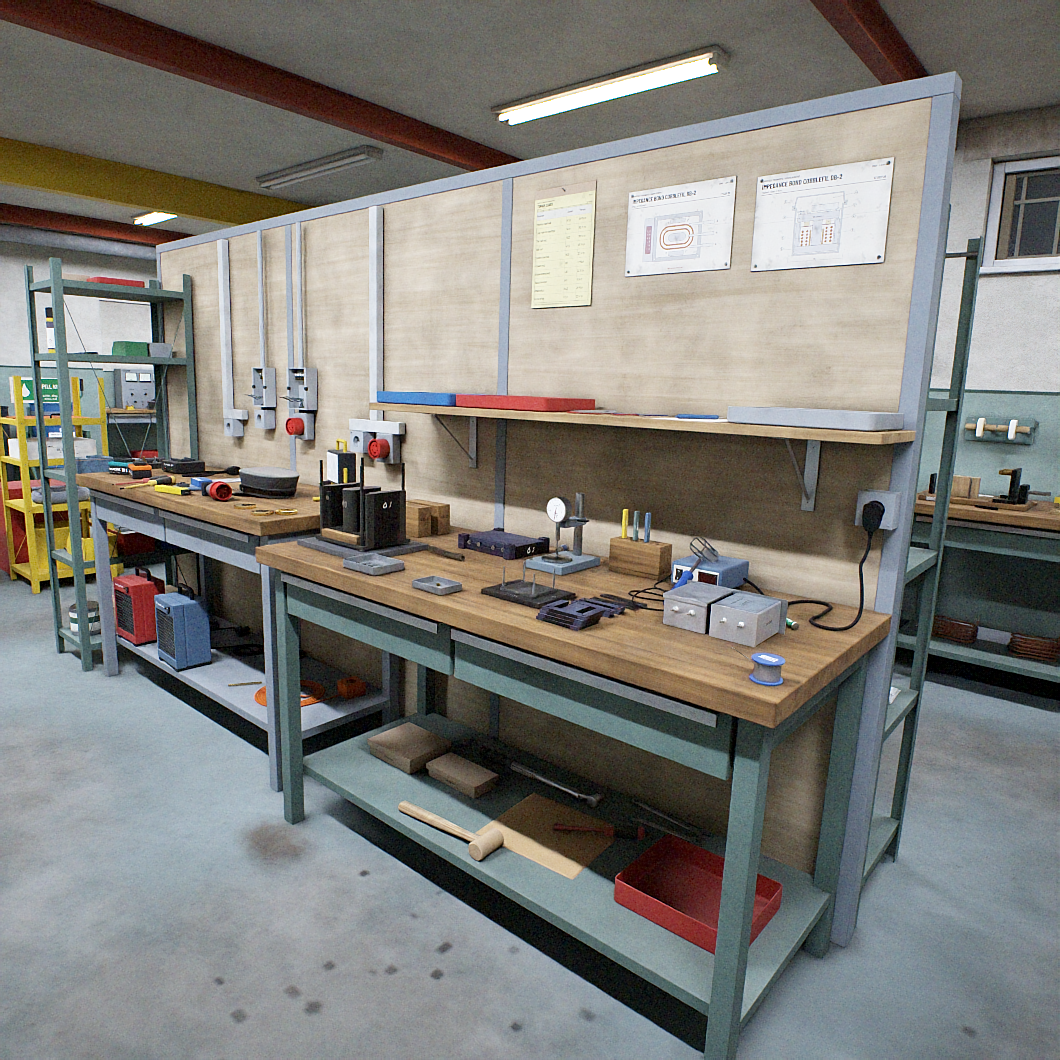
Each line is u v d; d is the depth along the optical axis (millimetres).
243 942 1744
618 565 1922
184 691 3149
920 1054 1488
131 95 3651
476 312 2310
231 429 3256
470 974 1676
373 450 2590
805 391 1690
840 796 1672
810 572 1735
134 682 3221
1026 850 2196
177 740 2719
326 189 5415
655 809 2038
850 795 1733
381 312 2581
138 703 3014
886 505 1558
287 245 2905
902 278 1531
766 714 1147
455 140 4191
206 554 2513
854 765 1718
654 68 3138
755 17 2718
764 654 1237
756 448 1783
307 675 2909
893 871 2088
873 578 1645
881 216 1538
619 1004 1604
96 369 7330
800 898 1696
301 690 2765
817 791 1788
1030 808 2430
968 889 2013
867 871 1896
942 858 2152
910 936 1830
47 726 2781
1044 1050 1497
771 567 1796
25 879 1924
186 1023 1510
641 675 1289
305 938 1766
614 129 3980
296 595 2048
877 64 2748
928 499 3447
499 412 1960
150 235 6965
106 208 6159
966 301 1868
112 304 10467
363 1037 1498
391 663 2697
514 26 2862
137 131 4196
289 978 1642
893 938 1822
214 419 3452
